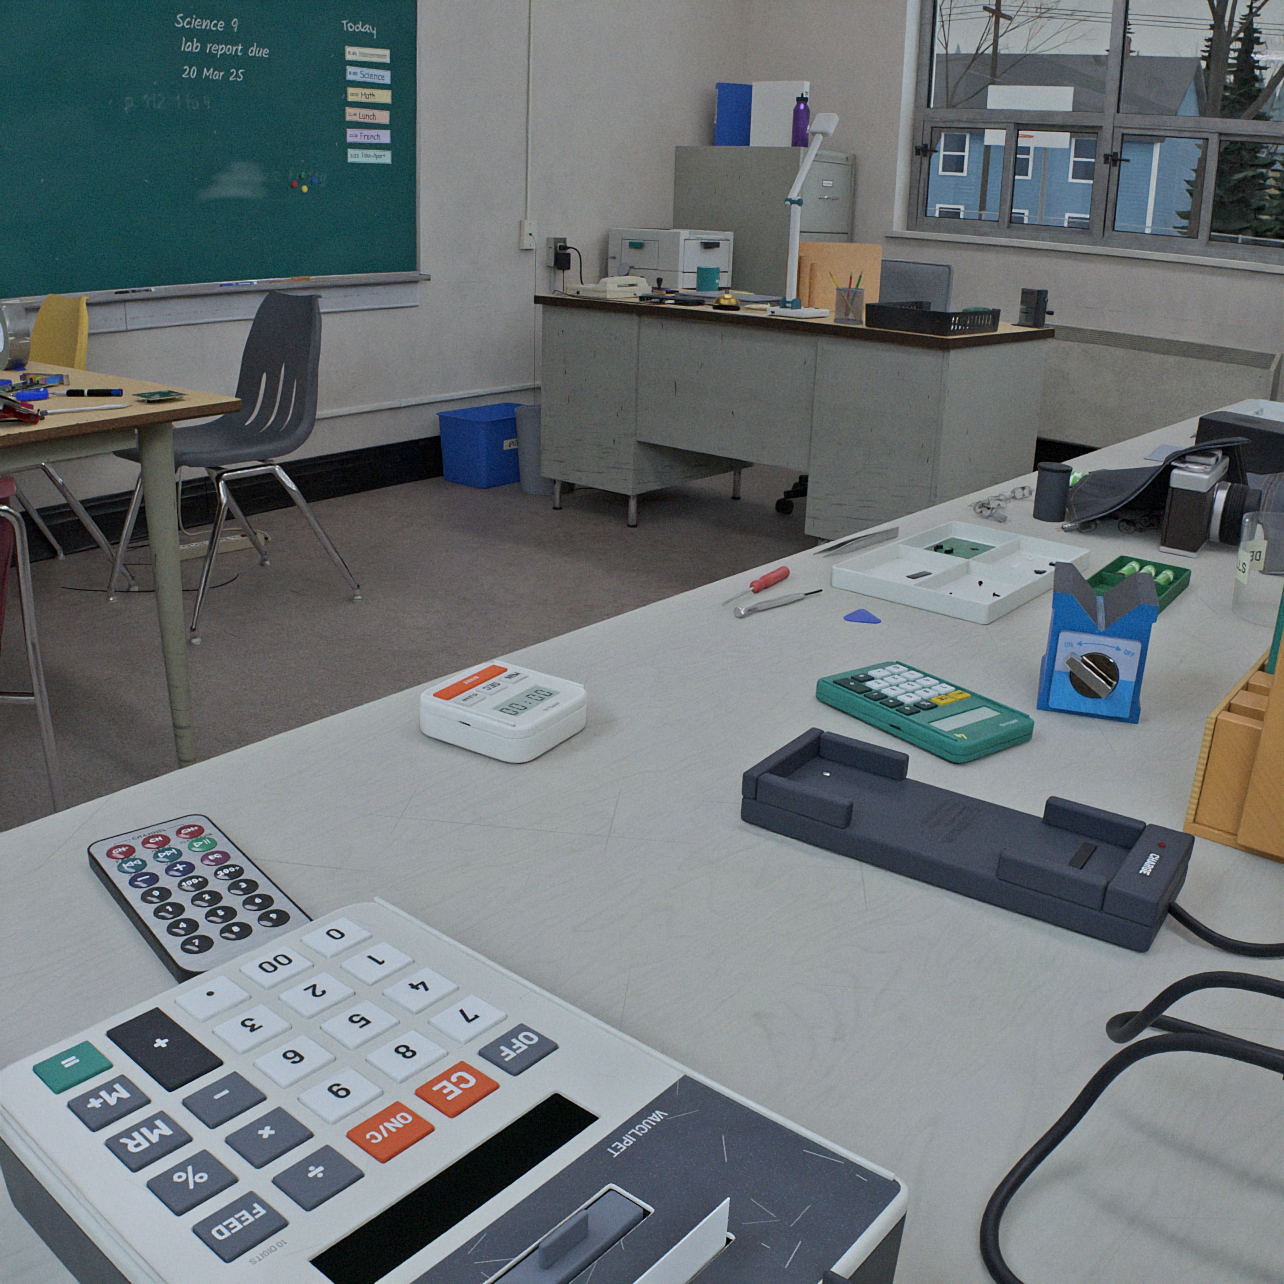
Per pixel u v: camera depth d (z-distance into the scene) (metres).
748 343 3.575
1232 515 1.061
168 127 3.479
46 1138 0.296
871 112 5.215
